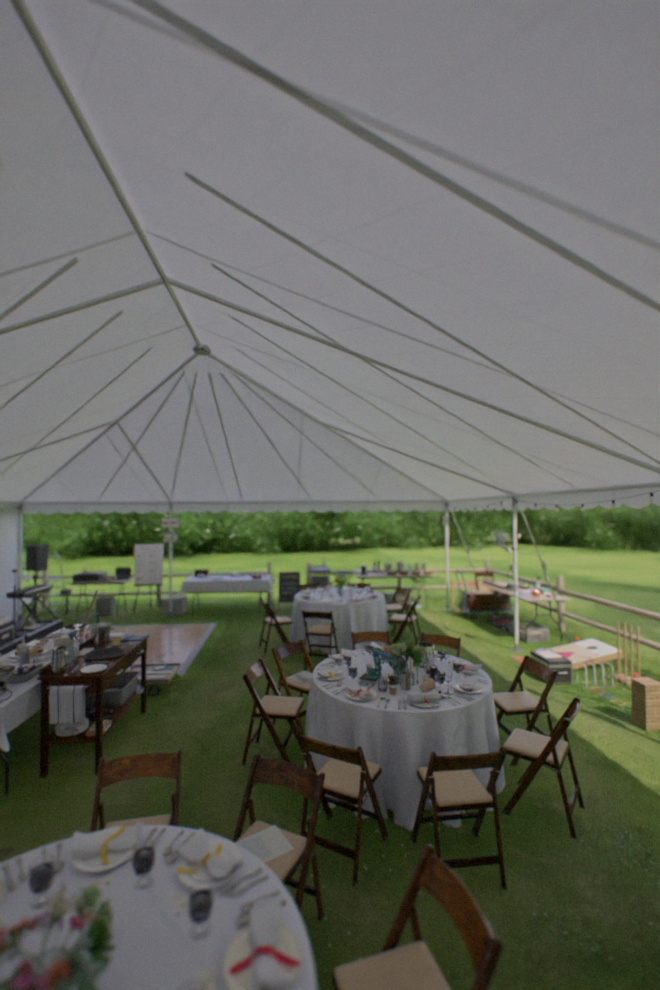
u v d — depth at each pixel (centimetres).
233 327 427.7
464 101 148.4
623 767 379.1
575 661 609.9
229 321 417.0
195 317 438.1
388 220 214.5
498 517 2694.0
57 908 132.2
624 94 131.1
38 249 290.8
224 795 344.6
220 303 371.6
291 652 477.9
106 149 239.1
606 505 507.3
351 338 356.1
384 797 324.8
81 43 180.1
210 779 365.1
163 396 607.4
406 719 315.9
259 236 267.2
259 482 884.1
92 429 652.6
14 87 197.7
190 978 135.7
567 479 532.6
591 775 367.8
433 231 210.8
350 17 136.3
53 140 226.7
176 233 296.5
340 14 136.5
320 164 195.8
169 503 956.6
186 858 180.5
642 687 446.2
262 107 178.1
